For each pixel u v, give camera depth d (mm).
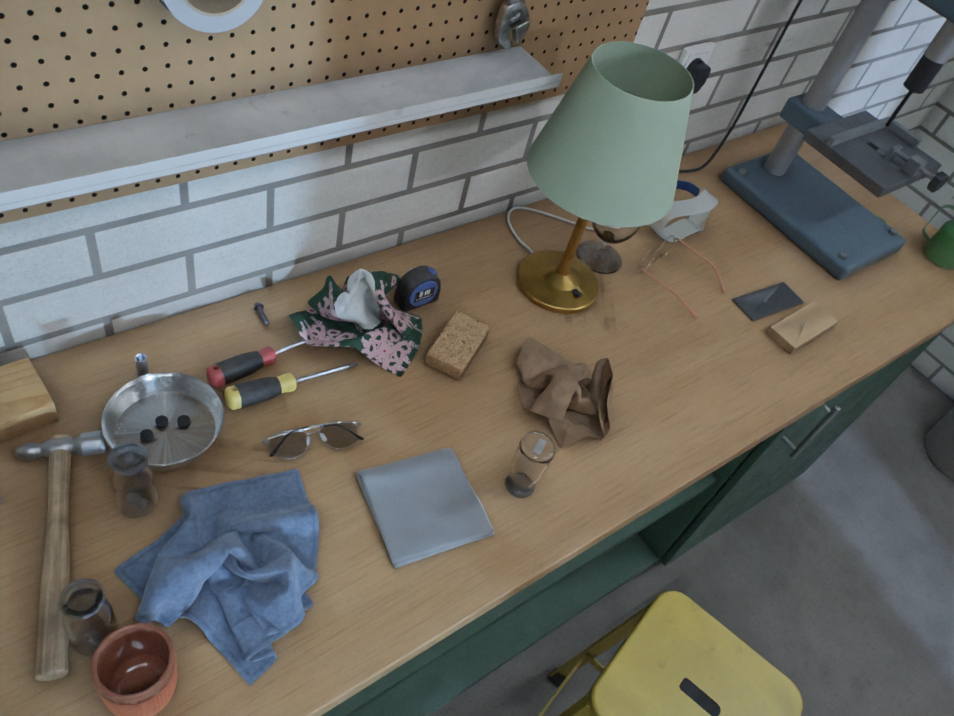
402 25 1059
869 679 2071
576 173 1166
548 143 1197
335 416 1175
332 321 1285
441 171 1358
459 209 1465
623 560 2005
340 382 1215
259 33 947
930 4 1365
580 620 2010
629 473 1218
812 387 1416
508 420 1235
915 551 2358
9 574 946
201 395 1125
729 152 1846
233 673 926
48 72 840
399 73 1101
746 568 2204
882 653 2126
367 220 1338
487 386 1268
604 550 1588
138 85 906
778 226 1686
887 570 2296
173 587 929
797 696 1298
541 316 1391
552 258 1464
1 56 803
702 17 1476
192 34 900
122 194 997
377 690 1335
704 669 1294
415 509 1099
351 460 1134
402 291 1306
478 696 1843
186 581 933
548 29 1226
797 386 1410
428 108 1054
